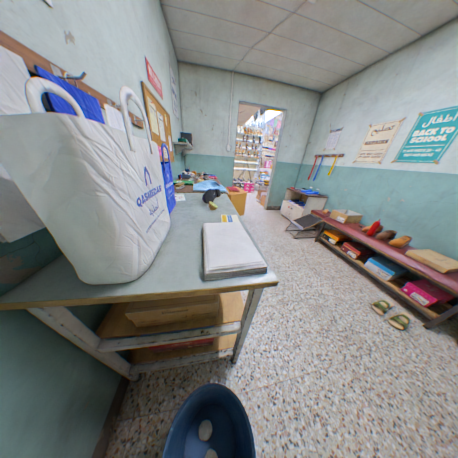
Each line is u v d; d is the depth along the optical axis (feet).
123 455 1.349
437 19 2.886
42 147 0.448
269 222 8.055
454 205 3.066
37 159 0.463
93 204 0.590
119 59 1.761
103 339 1.309
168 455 1.039
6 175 0.645
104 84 1.513
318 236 6.110
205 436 1.453
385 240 3.957
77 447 1.055
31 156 0.454
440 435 1.526
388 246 3.631
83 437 1.119
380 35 3.530
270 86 6.445
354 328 2.808
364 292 3.721
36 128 0.418
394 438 1.524
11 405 0.702
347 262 4.981
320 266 4.686
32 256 0.866
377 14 3.032
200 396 1.463
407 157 3.887
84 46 1.218
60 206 0.559
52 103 0.862
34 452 0.774
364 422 1.651
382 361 2.277
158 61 3.263
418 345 2.511
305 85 6.436
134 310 1.240
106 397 1.439
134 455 1.358
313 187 7.874
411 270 3.101
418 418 1.666
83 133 0.483
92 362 1.299
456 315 2.900
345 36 3.728
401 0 2.674
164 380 1.949
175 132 5.326
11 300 0.684
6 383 0.693
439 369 2.157
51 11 0.913
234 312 1.627
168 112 4.283
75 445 1.040
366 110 4.929
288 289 3.713
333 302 3.391
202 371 2.083
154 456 1.367
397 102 4.027
